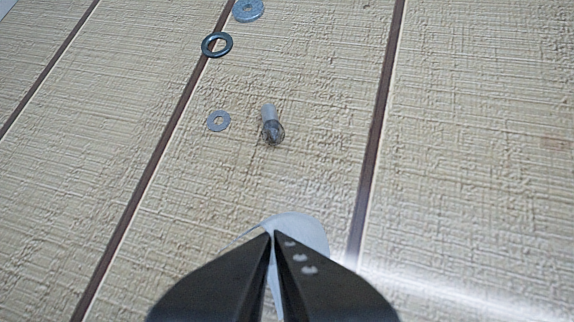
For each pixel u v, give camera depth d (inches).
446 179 10.51
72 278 10.99
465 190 10.27
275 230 5.44
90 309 10.44
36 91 15.35
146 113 13.71
